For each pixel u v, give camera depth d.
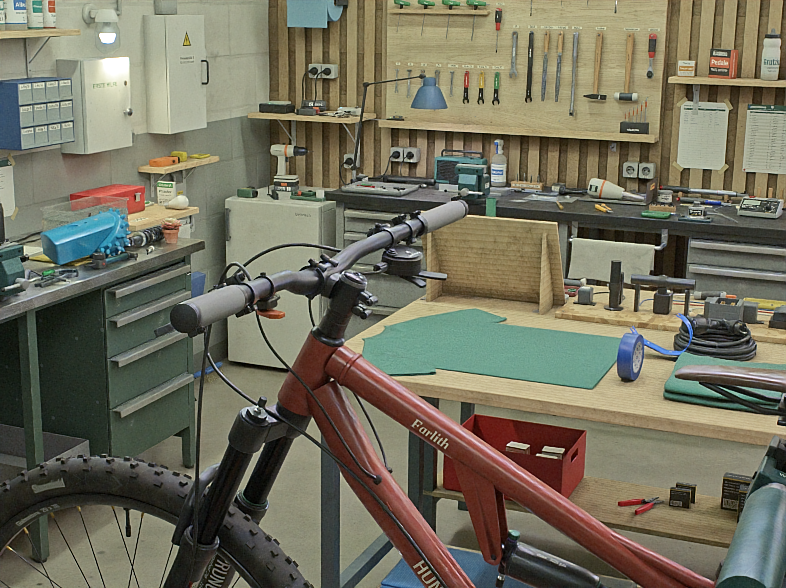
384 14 6.010
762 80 5.294
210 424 5.296
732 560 1.142
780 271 4.941
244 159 6.204
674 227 5.022
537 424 4.215
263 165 6.393
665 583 1.472
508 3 5.720
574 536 1.502
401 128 6.106
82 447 4.252
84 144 4.816
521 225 3.716
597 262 5.119
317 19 5.932
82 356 4.250
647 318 3.671
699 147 5.560
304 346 1.593
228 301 1.278
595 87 5.615
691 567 4.030
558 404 2.967
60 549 4.102
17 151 4.625
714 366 1.409
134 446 4.417
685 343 3.352
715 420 2.853
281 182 6.119
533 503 1.512
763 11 5.347
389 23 5.970
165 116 5.337
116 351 4.252
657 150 5.638
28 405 3.870
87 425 4.308
